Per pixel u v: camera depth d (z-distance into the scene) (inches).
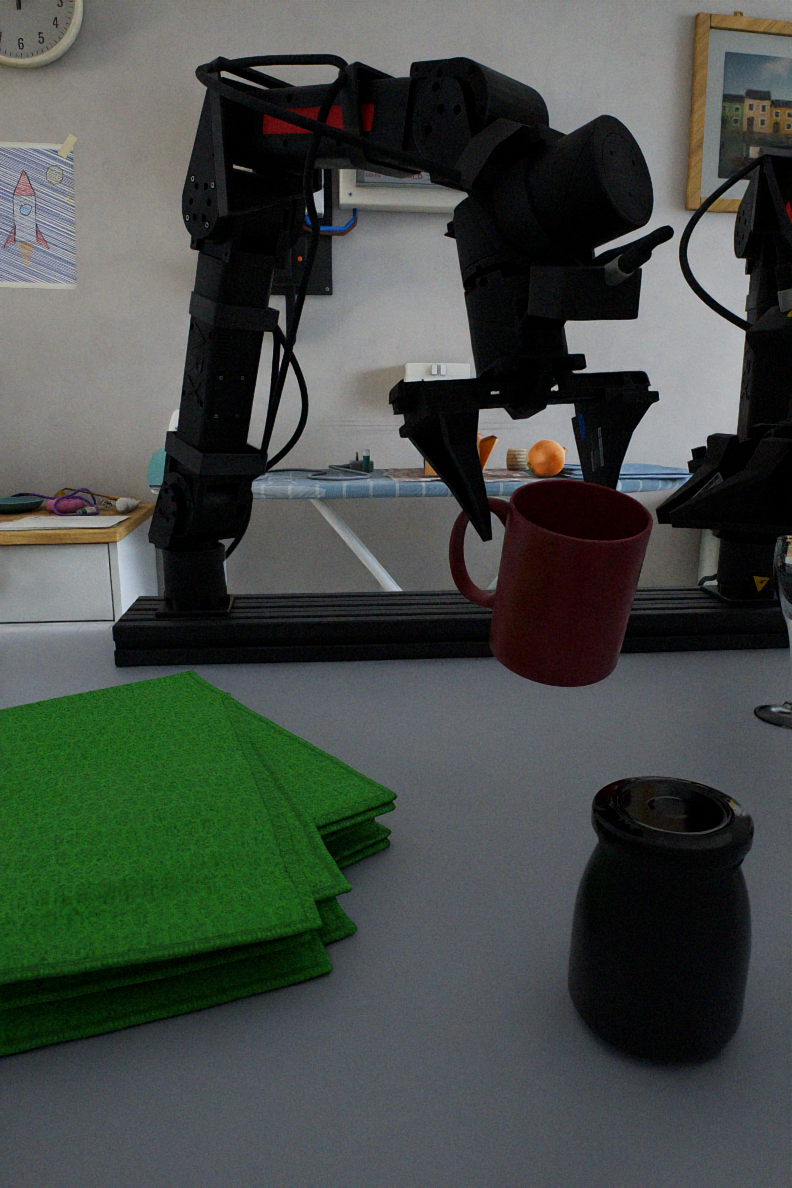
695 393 76.88
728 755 22.75
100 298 68.89
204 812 15.95
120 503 65.53
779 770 21.80
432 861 17.50
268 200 25.55
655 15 68.66
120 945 12.53
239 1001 13.30
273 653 30.55
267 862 14.90
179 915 13.26
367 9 66.05
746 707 26.35
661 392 76.48
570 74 69.04
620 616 18.17
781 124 71.69
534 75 68.74
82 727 19.63
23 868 13.79
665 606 32.91
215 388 27.65
